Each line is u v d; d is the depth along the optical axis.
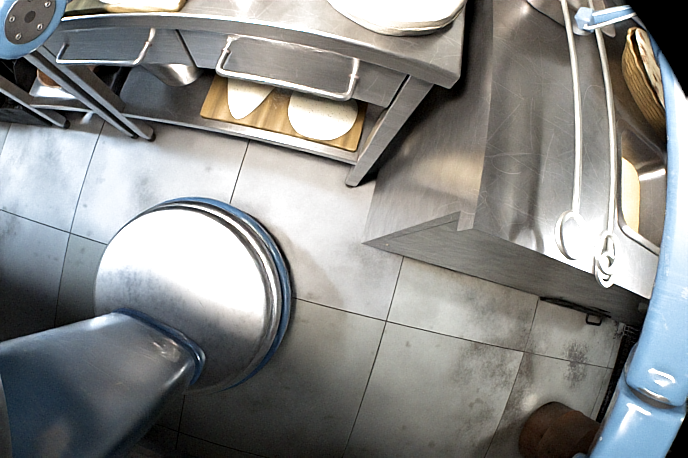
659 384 0.159
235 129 0.934
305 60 0.491
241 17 0.386
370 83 0.513
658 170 0.367
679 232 0.147
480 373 1.254
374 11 0.351
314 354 1.236
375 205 1.024
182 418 1.220
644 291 0.351
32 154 1.204
